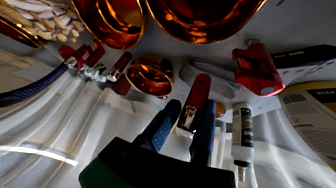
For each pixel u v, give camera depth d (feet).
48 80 0.879
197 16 0.439
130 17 0.536
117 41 0.626
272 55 0.433
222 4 0.355
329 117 0.430
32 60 8.881
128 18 0.545
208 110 0.258
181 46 0.630
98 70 1.016
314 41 0.376
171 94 1.197
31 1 0.457
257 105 0.855
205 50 0.598
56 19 0.437
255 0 0.251
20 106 10.889
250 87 0.299
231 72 0.590
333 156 0.408
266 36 0.392
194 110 0.321
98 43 0.764
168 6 0.437
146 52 0.760
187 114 0.318
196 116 0.310
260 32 0.388
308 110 0.467
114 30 0.629
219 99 0.989
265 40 0.406
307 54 0.371
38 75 4.622
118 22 0.582
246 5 0.295
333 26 0.345
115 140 0.214
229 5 0.349
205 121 0.225
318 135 0.432
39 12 0.468
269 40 0.400
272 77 0.251
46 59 1.950
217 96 0.958
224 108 1.022
